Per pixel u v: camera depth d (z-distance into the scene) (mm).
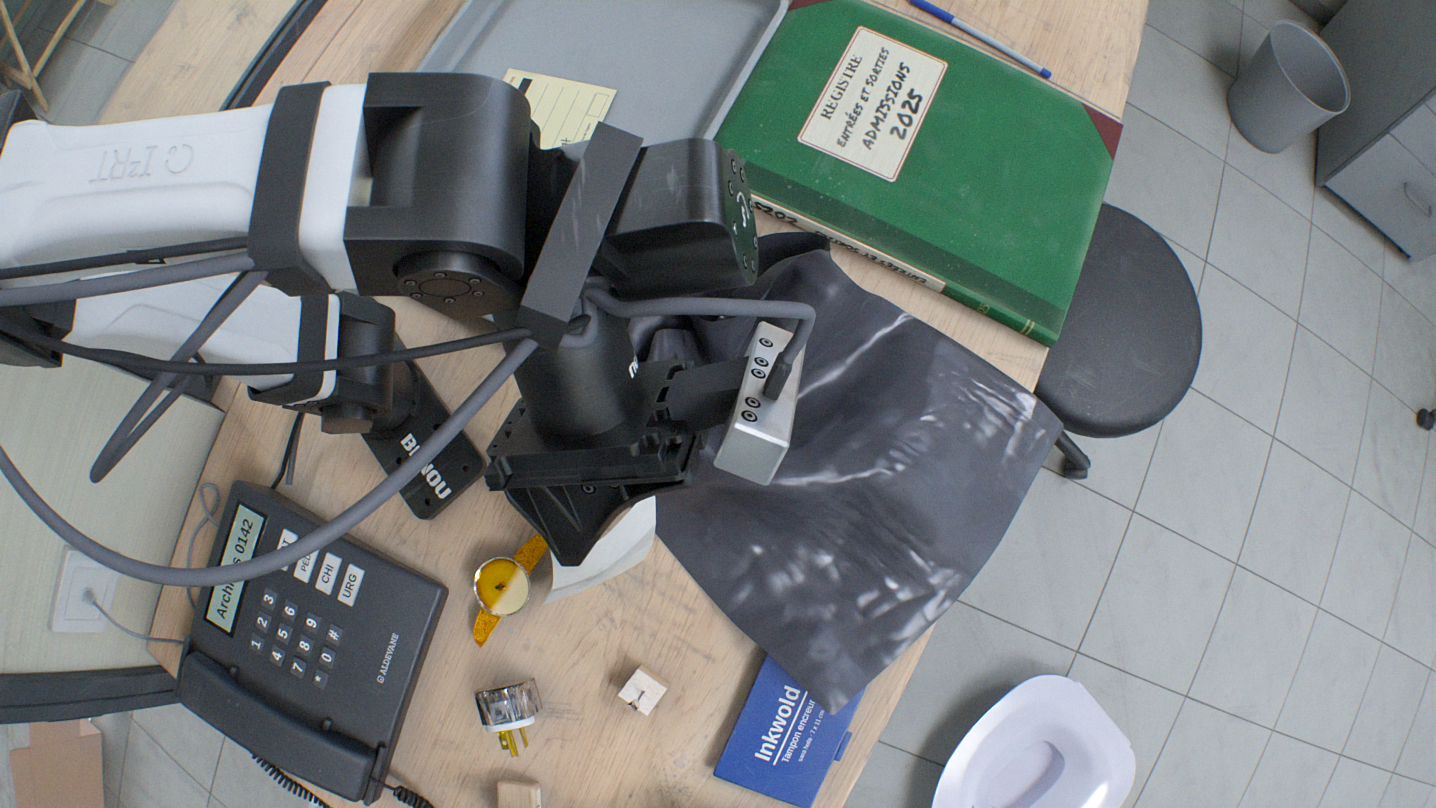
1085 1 691
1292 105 1449
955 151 626
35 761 1019
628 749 554
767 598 575
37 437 374
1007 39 676
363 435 587
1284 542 1490
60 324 258
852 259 629
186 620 562
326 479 590
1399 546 1482
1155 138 1679
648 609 575
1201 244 1625
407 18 679
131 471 499
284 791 1362
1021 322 599
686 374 383
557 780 547
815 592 576
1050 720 1320
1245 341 1581
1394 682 1409
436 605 555
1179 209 1642
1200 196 1651
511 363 297
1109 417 973
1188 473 1521
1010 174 623
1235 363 1570
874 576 576
